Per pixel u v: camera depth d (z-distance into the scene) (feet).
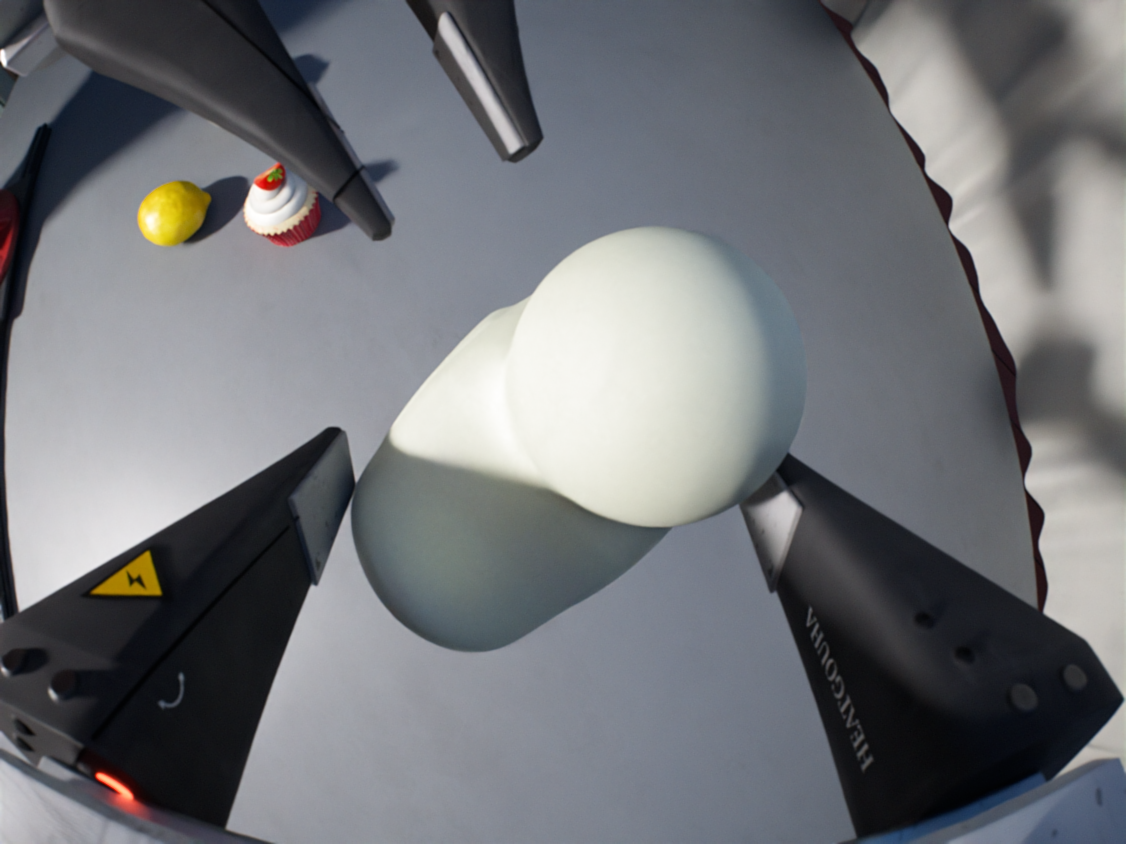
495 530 0.349
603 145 1.597
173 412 1.353
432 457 0.347
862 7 1.751
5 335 1.326
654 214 1.563
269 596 0.252
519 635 0.365
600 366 0.247
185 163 1.494
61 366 1.340
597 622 1.350
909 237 1.647
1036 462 1.503
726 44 1.743
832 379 1.517
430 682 1.291
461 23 0.252
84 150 1.484
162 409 1.351
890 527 0.256
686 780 1.286
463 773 1.251
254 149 1.517
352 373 1.414
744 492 0.277
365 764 1.233
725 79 1.701
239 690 0.210
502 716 1.289
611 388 0.245
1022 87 1.110
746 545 1.412
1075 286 1.212
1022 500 1.511
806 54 1.781
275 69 0.227
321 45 1.616
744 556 1.406
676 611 1.369
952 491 1.490
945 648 0.172
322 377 1.406
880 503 1.462
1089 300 1.173
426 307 1.460
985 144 1.411
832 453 1.476
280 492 0.282
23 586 1.198
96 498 1.285
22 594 1.193
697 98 1.669
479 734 1.275
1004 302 1.541
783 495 0.305
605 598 1.362
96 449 1.310
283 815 1.176
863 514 0.269
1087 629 1.204
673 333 0.238
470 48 0.262
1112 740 0.987
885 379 1.534
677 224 1.564
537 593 0.358
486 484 0.347
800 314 1.545
